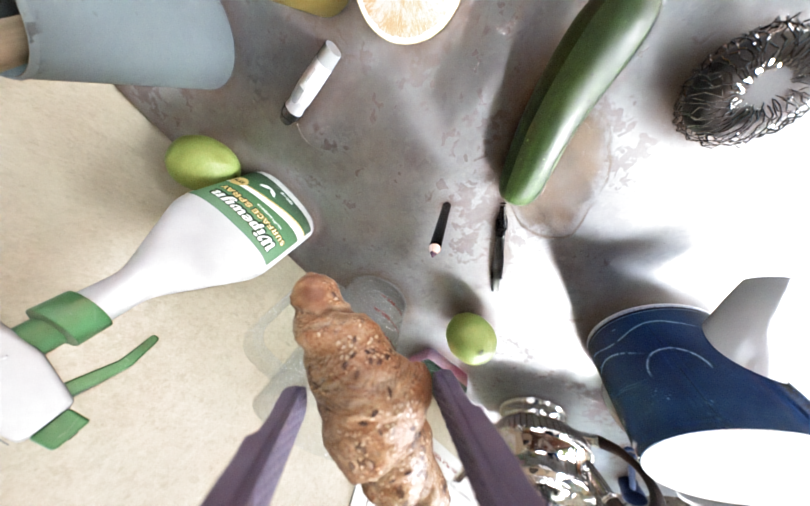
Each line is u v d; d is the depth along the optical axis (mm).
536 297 314
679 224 232
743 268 239
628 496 469
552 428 359
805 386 287
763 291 201
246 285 325
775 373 187
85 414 190
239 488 77
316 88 231
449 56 209
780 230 216
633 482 444
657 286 268
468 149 243
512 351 375
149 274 186
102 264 233
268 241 264
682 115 177
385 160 270
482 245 295
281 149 294
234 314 299
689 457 193
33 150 232
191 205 225
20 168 221
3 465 159
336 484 301
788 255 224
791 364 277
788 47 145
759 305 201
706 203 219
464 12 193
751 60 151
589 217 249
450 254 312
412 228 306
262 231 262
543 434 357
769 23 160
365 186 292
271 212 280
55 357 191
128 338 225
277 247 274
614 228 248
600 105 202
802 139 184
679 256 247
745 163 199
